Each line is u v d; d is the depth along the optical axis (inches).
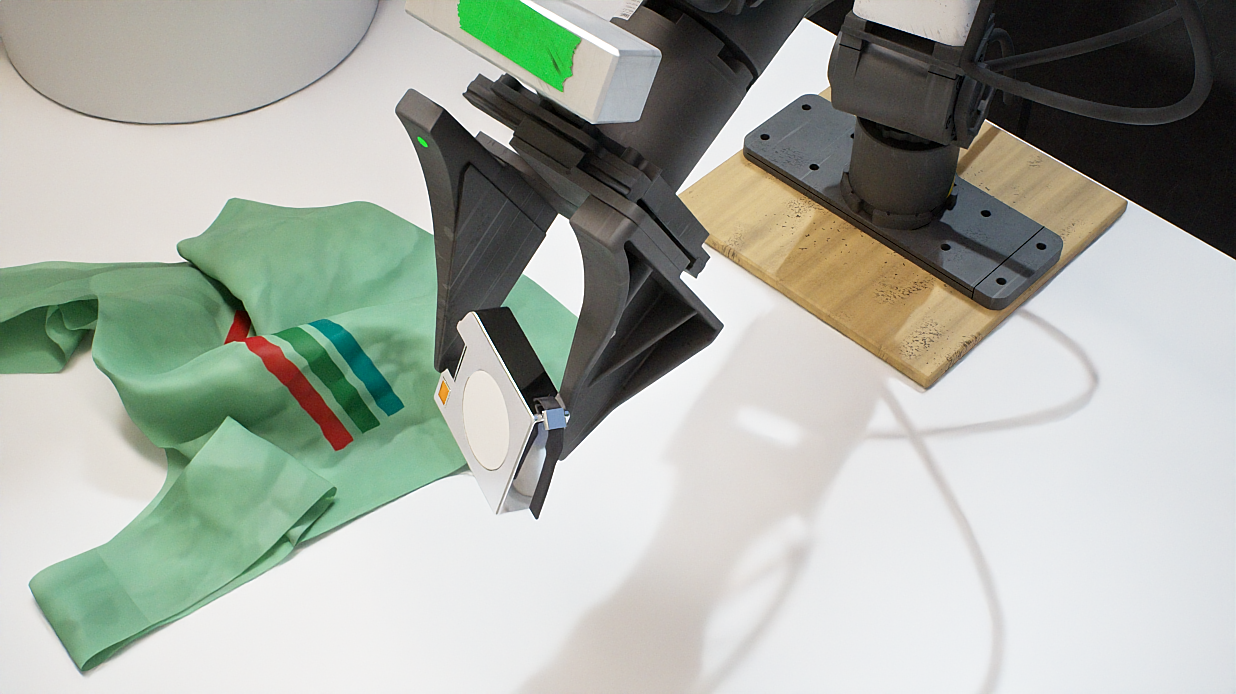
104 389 37.67
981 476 36.01
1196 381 37.76
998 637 33.36
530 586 34.18
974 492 35.73
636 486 35.85
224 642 33.31
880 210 39.79
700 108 24.03
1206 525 35.14
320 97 44.33
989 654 33.10
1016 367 38.05
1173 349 38.40
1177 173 89.94
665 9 24.43
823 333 38.75
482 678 32.77
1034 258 39.22
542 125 23.31
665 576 34.34
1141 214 41.34
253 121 43.70
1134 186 89.27
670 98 23.80
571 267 40.16
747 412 37.20
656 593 34.07
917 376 37.52
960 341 38.04
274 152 42.90
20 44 43.14
